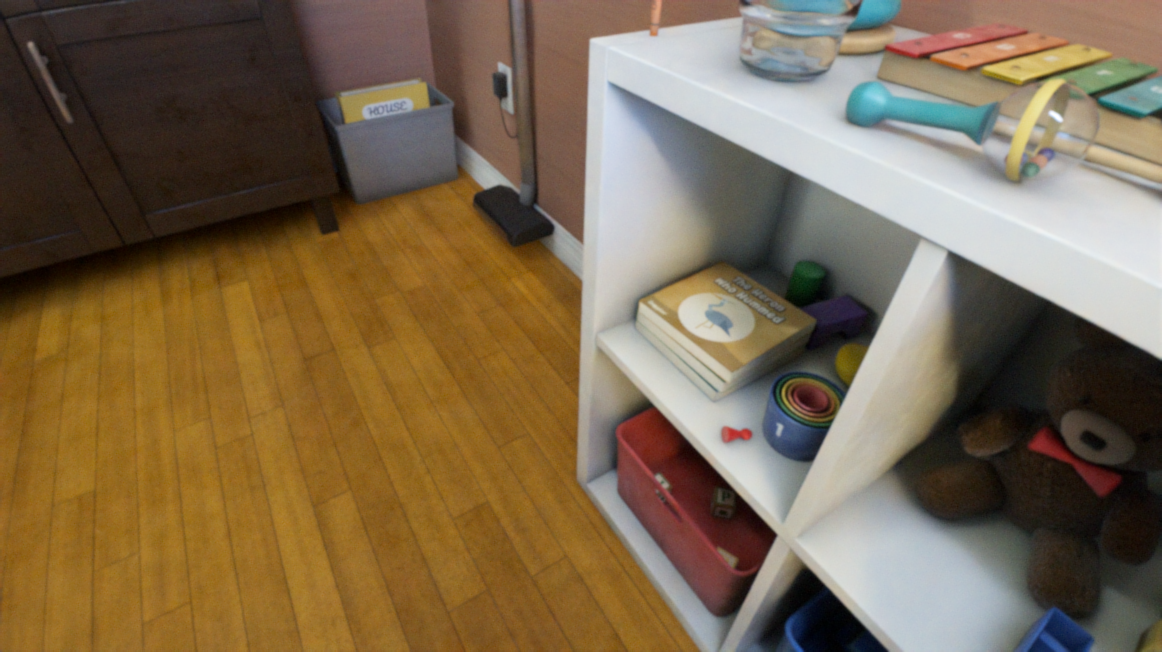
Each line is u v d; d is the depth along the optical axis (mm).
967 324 412
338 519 901
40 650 738
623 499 894
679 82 431
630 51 479
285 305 1318
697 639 753
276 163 1355
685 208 671
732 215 730
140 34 1084
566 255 1437
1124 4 431
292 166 1379
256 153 1318
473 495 939
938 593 468
